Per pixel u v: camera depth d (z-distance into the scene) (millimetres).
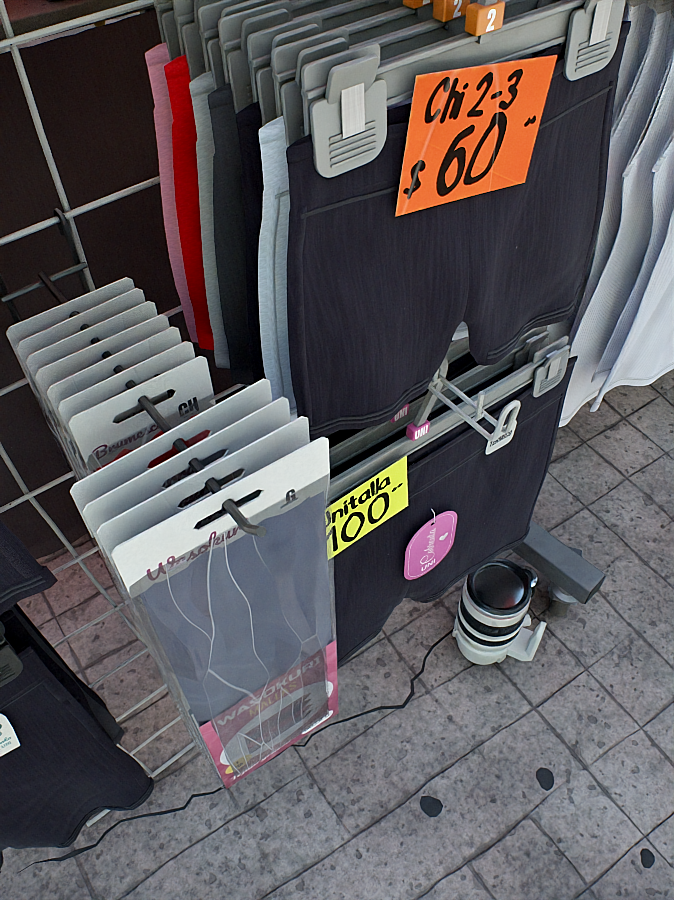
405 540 691
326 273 388
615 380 768
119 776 696
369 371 446
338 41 324
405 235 401
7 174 604
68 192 638
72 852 976
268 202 366
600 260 700
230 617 413
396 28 375
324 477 383
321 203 355
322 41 330
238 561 386
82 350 404
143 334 422
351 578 682
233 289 452
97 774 669
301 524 398
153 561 344
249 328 435
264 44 337
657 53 555
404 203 380
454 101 359
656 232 643
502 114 384
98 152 631
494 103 375
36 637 606
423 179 378
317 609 476
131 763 704
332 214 365
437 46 341
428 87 344
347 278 396
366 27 362
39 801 640
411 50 362
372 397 465
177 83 394
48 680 549
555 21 375
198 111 383
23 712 557
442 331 474
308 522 400
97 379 403
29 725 573
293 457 355
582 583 1043
